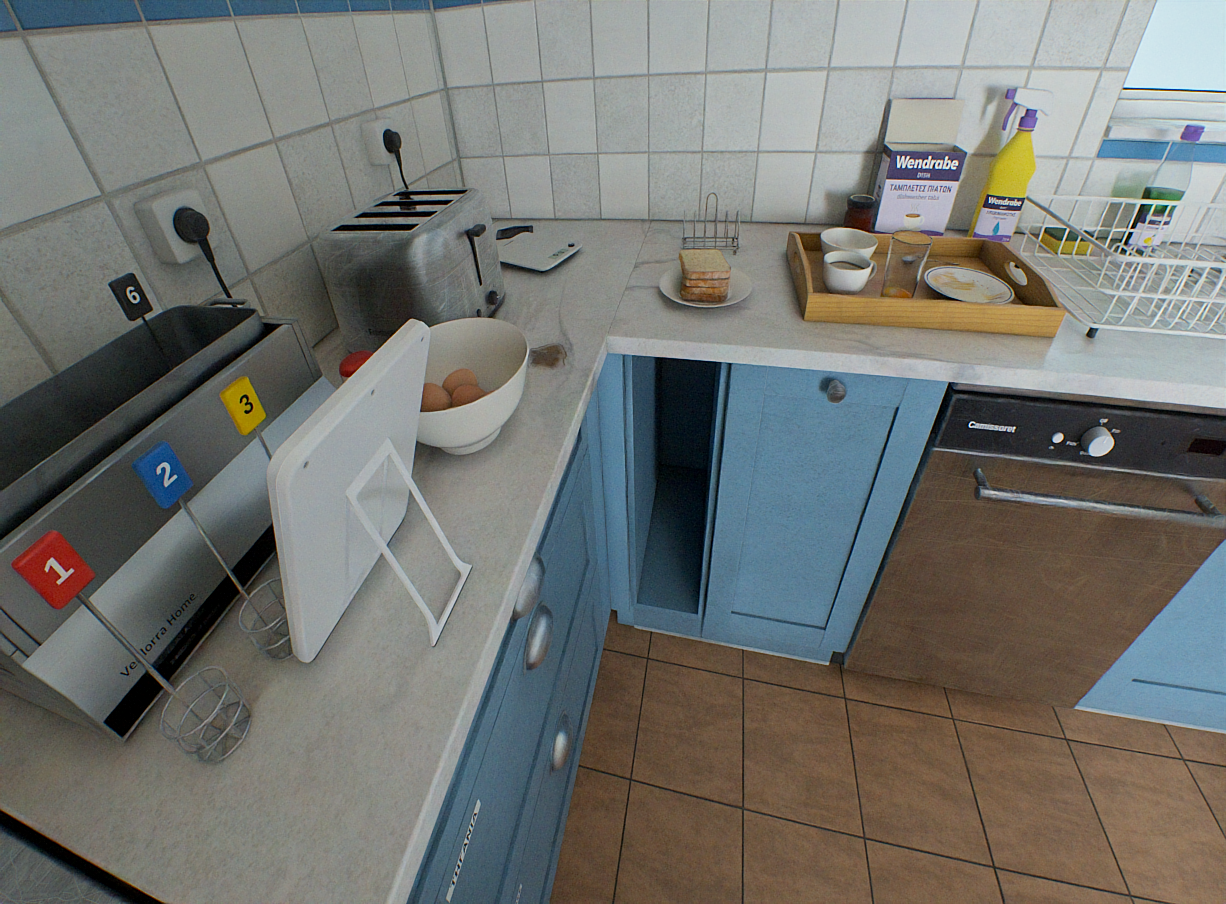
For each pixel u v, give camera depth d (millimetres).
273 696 426
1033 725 1213
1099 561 894
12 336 492
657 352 864
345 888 324
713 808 1145
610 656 1442
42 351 521
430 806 365
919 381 813
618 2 1091
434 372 719
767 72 1095
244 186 748
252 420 433
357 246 743
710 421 1627
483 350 733
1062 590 951
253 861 336
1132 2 874
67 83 517
